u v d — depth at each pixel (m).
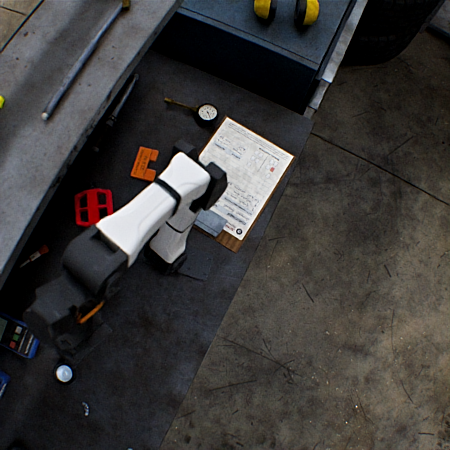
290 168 1.105
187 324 0.991
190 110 1.129
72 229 1.029
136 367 0.958
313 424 1.745
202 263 1.019
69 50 0.683
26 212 0.608
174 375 0.959
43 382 0.932
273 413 1.749
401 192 2.043
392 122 2.140
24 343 0.922
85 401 0.929
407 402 1.788
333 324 1.861
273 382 1.783
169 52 1.253
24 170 0.624
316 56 1.038
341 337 1.848
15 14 2.182
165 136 1.105
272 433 1.726
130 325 0.981
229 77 1.242
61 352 0.602
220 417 1.732
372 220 1.995
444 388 1.811
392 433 1.748
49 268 1.001
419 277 1.940
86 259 0.511
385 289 1.915
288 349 1.822
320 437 1.731
